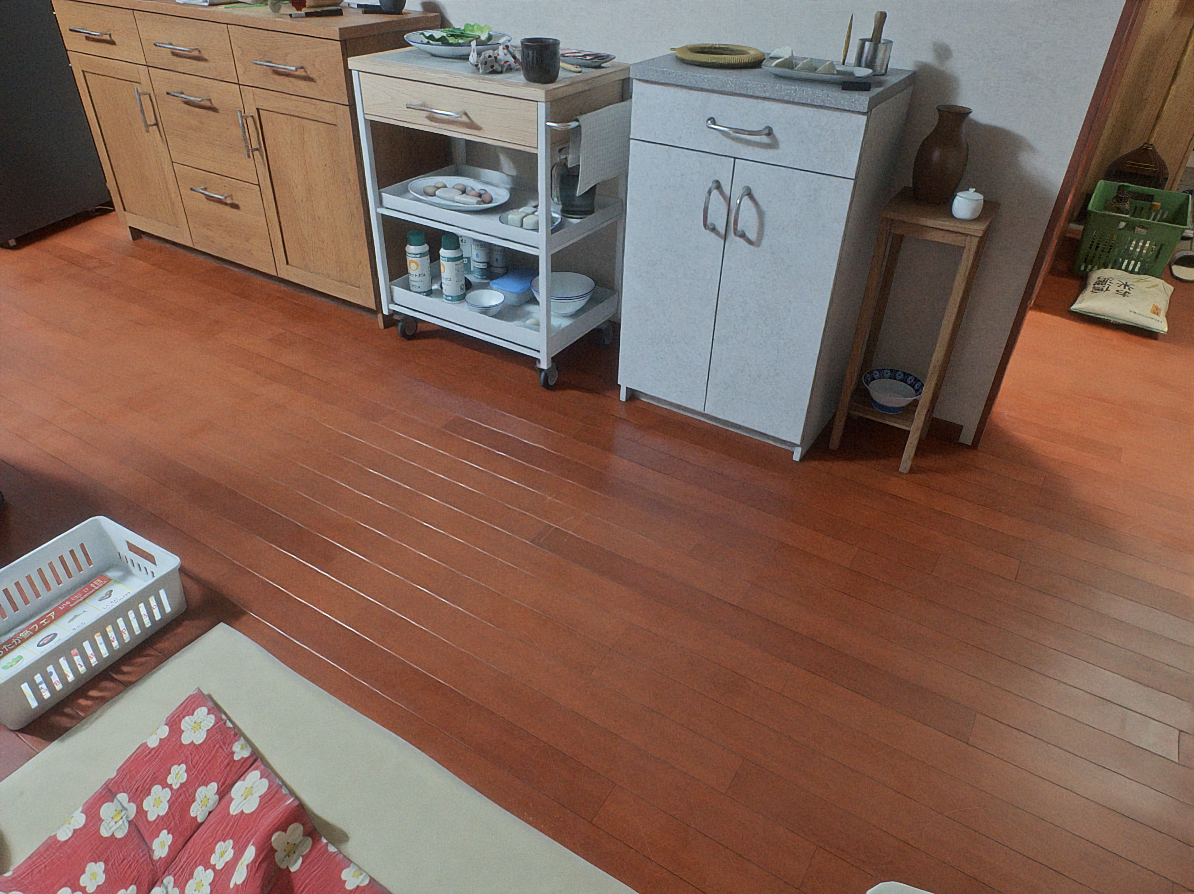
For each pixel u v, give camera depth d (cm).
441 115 199.1
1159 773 133.5
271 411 217.1
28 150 300.1
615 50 213.8
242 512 182.4
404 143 240.2
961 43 171.9
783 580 168.7
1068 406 229.5
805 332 184.3
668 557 173.6
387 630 154.8
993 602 165.0
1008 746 137.1
